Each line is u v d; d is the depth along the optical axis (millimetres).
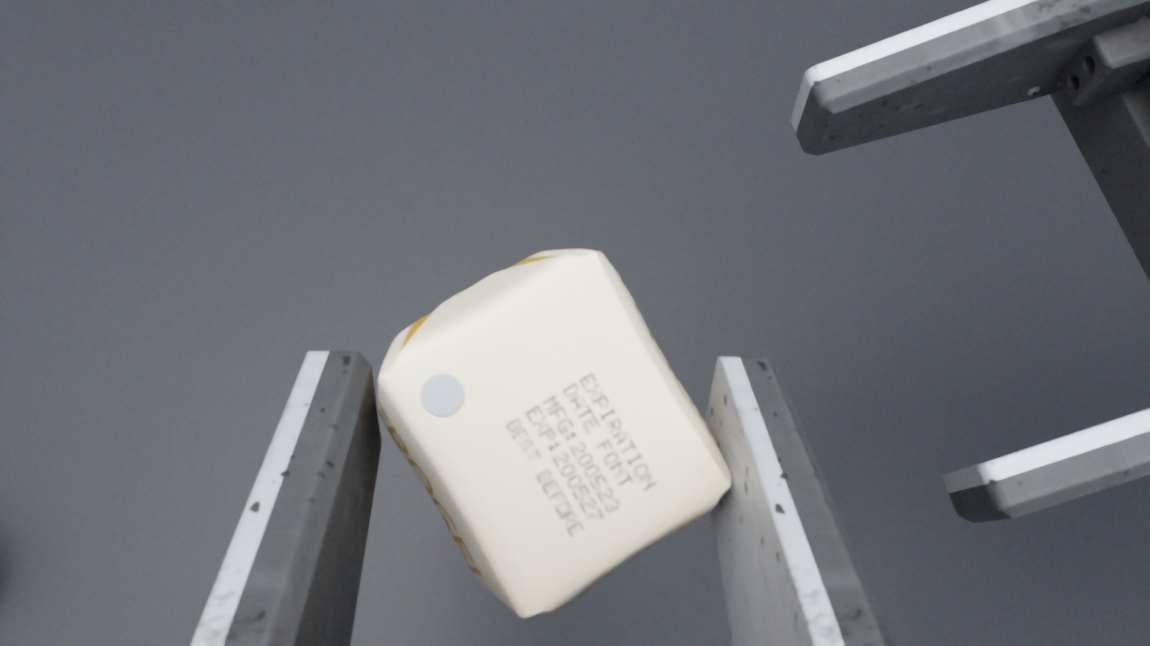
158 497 318
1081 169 404
